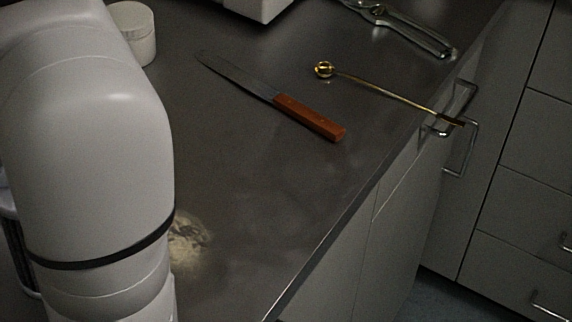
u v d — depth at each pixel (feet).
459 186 4.995
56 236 1.385
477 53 3.927
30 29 1.330
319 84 2.994
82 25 1.357
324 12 3.367
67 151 1.240
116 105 1.242
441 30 3.317
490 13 3.439
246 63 3.065
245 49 3.133
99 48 1.315
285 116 2.843
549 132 4.362
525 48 4.126
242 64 3.059
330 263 2.981
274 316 2.279
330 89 2.975
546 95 4.233
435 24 3.349
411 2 3.468
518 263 5.117
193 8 3.330
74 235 1.395
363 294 3.894
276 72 3.034
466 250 5.414
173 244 2.372
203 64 3.044
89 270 1.480
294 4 3.399
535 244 4.931
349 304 3.673
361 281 3.701
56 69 1.249
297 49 3.154
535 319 5.351
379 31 3.284
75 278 1.492
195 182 2.570
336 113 2.873
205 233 2.411
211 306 2.214
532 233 4.889
